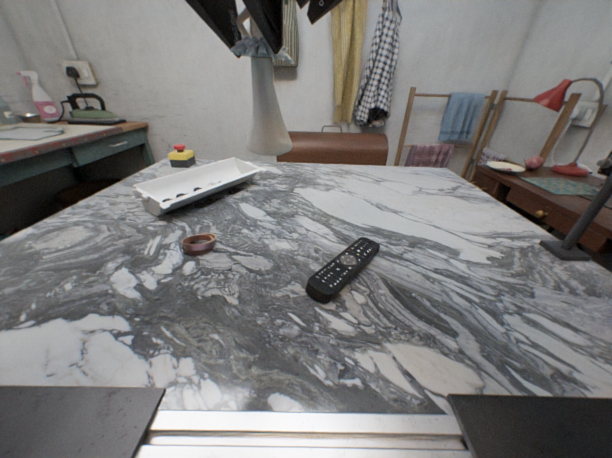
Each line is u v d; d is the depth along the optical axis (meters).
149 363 0.290
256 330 0.333
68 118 1.546
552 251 0.513
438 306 0.380
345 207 0.675
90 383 0.269
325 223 0.594
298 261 0.464
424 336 0.334
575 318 0.370
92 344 0.308
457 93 1.426
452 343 0.326
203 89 1.472
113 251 0.471
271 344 0.316
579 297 0.409
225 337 0.322
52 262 0.438
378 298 0.390
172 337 0.319
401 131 1.518
